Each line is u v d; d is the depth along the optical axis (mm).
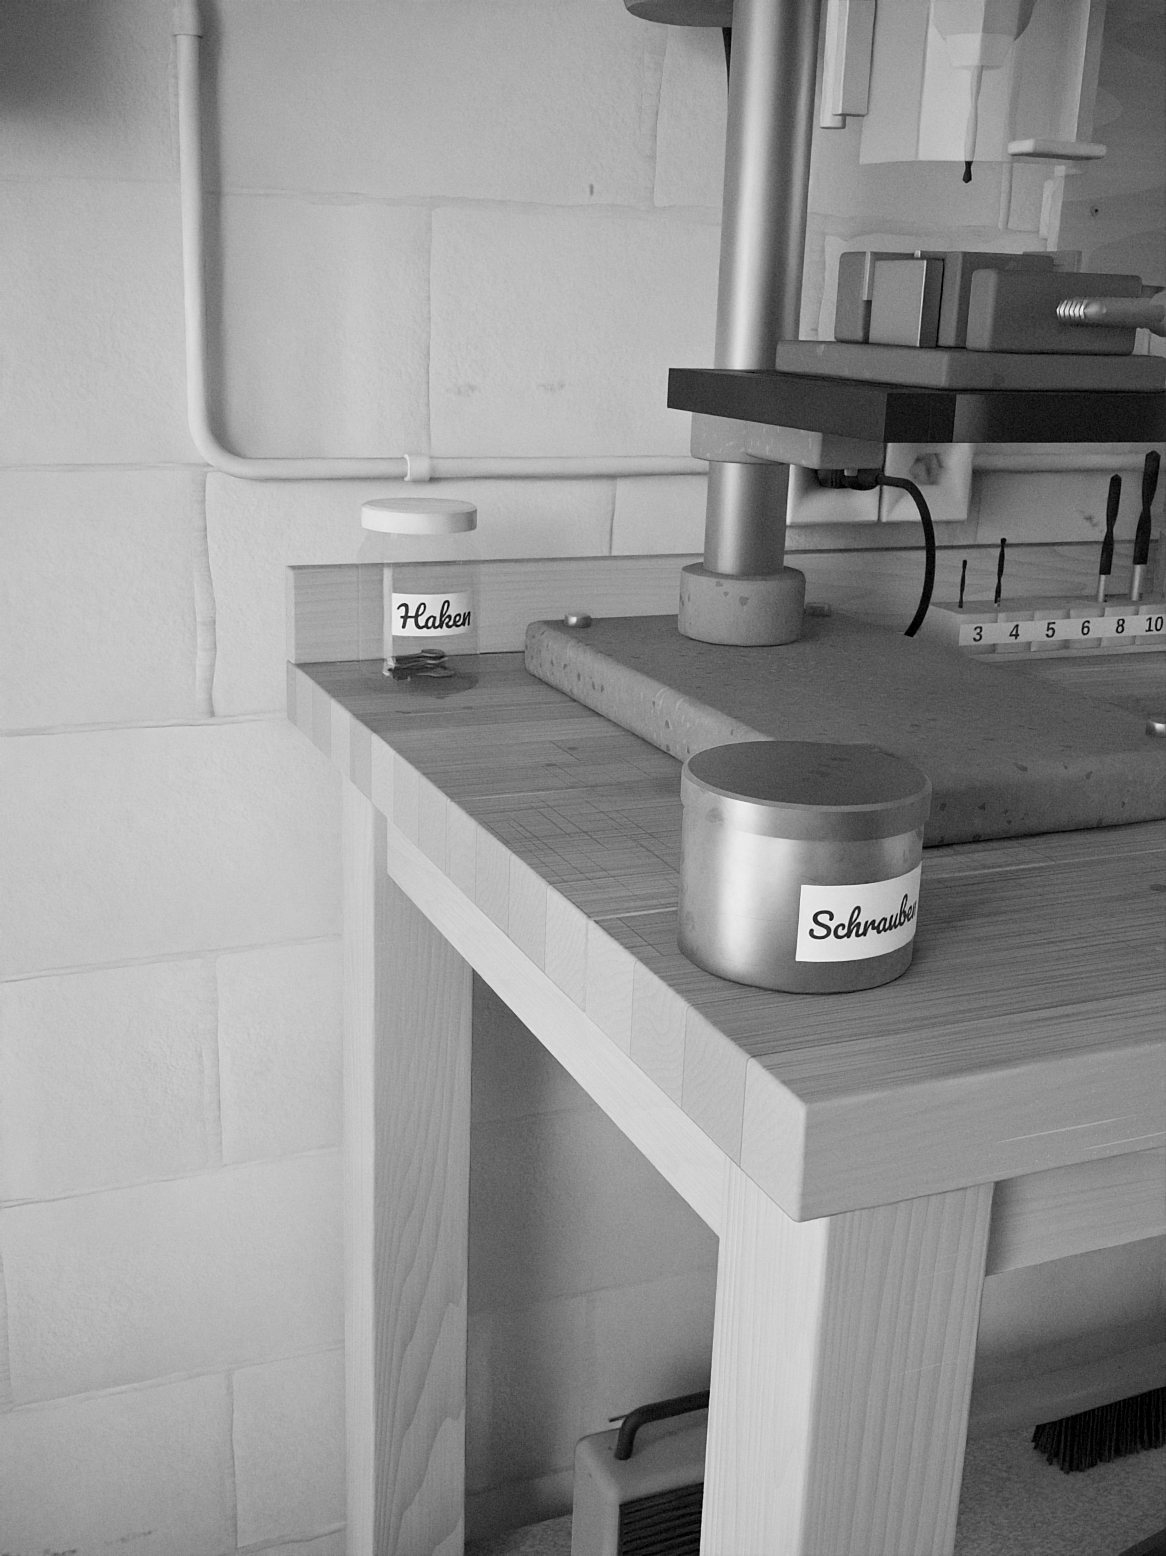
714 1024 546
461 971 1073
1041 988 584
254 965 1125
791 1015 555
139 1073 1115
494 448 1094
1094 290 716
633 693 891
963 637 1112
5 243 947
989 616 1116
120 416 997
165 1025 1113
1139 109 1189
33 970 1069
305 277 1018
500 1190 1252
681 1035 566
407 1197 1103
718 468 966
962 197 1182
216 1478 1222
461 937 906
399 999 1061
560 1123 1257
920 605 1098
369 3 991
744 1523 619
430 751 860
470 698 976
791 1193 503
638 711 886
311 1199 1191
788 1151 503
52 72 935
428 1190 1107
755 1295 596
